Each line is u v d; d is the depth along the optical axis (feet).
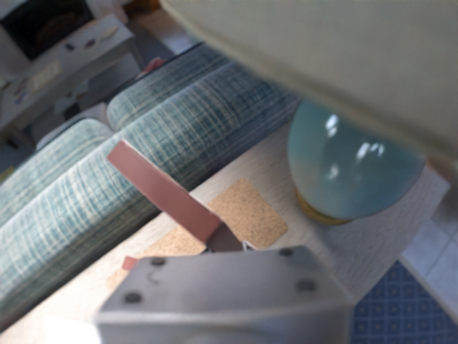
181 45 6.598
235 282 0.243
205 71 1.643
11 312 1.137
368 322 2.943
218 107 1.427
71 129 1.515
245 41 0.173
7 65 6.100
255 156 1.516
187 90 1.505
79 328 1.121
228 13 0.168
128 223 1.368
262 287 0.228
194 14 0.205
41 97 4.172
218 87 1.477
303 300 0.196
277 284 0.231
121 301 0.207
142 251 1.315
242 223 1.312
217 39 0.188
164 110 1.436
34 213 1.215
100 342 0.181
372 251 1.154
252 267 0.277
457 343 2.476
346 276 1.118
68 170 1.363
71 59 4.615
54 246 1.169
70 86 4.570
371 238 1.186
